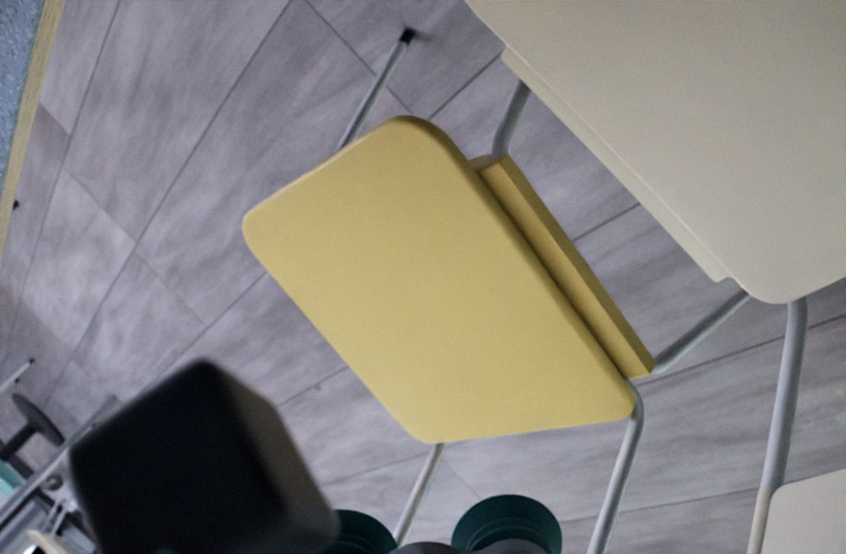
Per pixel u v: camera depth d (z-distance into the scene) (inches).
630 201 49.05
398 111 54.40
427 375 38.15
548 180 51.45
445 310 34.17
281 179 66.24
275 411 4.49
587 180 49.78
